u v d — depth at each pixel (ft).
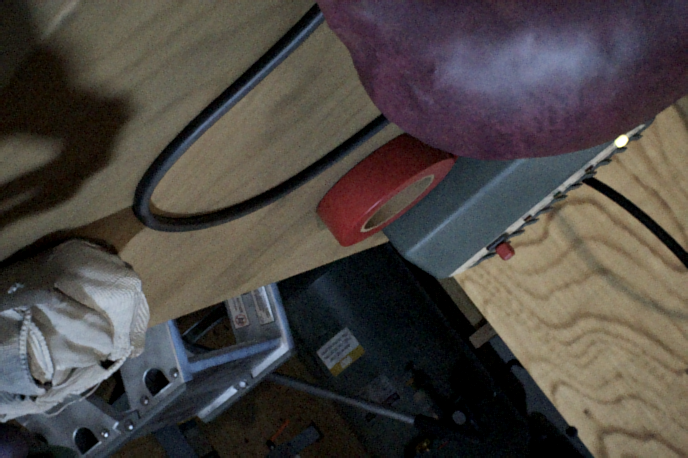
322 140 1.433
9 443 0.812
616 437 2.521
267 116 1.221
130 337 1.160
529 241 2.550
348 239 1.727
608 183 2.450
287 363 15.095
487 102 0.919
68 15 0.780
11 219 1.015
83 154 0.995
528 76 0.902
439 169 1.717
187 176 1.220
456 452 12.846
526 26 0.885
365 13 0.908
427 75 0.915
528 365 2.593
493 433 12.959
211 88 1.054
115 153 1.039
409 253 1.886
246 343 6.032
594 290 2.497
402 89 0.941
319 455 14.311
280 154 1.369
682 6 0.877
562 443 14.306
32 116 0.872
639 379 2.479
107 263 1.135
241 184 1.371
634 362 2.479
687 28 0.886
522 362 2.598
